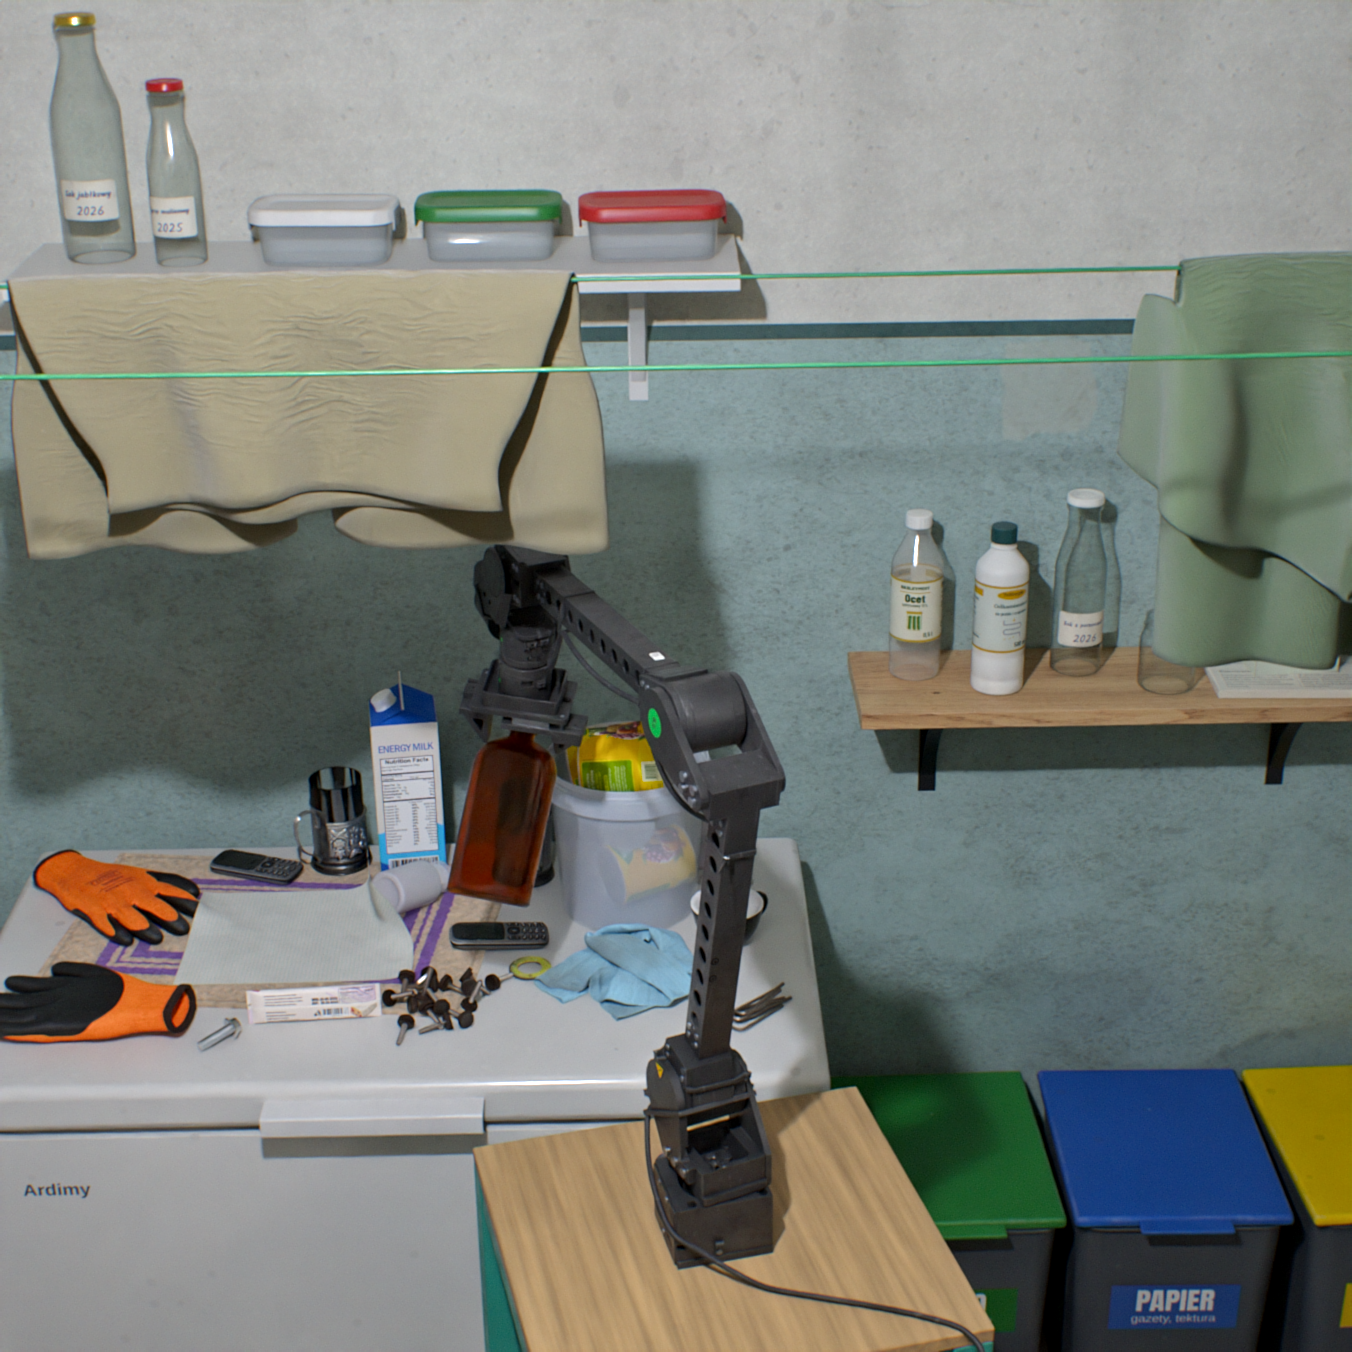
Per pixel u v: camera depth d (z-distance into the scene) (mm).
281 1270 2497
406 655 2905
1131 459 2017
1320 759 2998
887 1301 2049
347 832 2794
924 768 2976
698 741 1923
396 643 2898
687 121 2631
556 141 2637
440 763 2971
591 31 2586
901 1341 1999
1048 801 3015
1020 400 2781
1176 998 3149
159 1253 2484
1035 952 3113
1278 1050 3189
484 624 2890
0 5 2559
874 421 2788
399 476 1960
